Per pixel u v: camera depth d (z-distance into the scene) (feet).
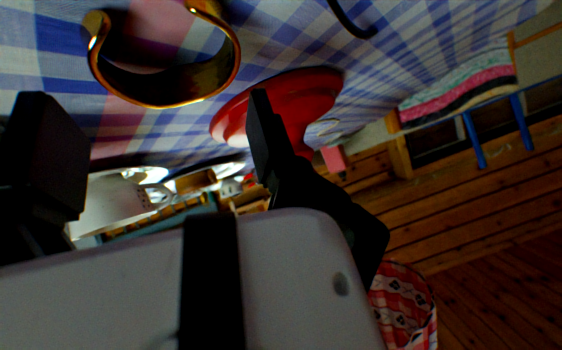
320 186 0.301
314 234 0.197
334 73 0.661
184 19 0.321
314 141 2.253
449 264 5.028
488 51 2.848
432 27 0.662
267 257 0.177
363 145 3.934
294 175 0.287
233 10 0.338
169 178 1.309
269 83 0.575
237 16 0.352
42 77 0.327
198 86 0.407
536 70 3.788
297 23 0.421
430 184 5.109
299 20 0.415
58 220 0.244
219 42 0.393
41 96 0.245
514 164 5.040
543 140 5.004
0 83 0.311
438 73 1.303
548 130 4.731
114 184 0.772
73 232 0.705
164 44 0.352
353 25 0.389
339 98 1.039
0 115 0.368
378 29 0.555
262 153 0.315
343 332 0.166
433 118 2.996
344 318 0.171
